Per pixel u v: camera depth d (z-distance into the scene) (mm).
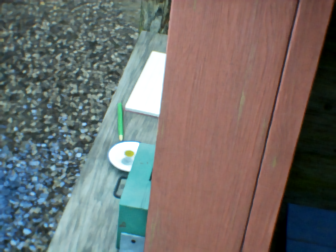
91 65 3561
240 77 993
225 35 959
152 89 1758
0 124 3076
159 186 1135
